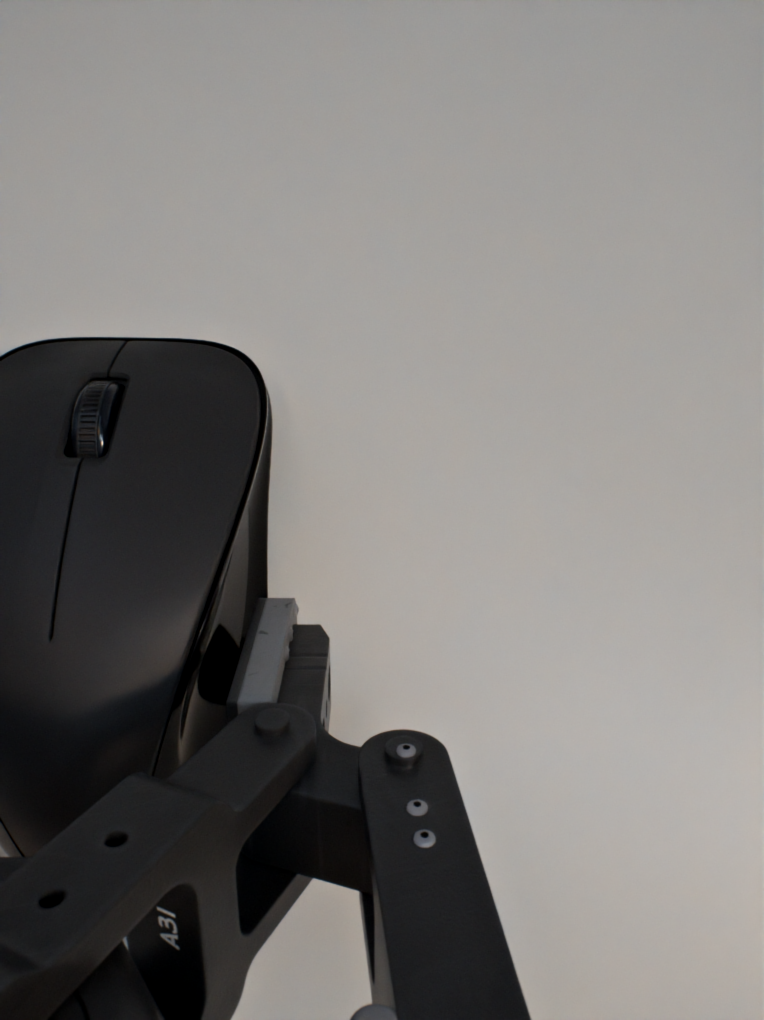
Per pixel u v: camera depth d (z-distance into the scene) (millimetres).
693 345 192
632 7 210
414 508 183
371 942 107
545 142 202
